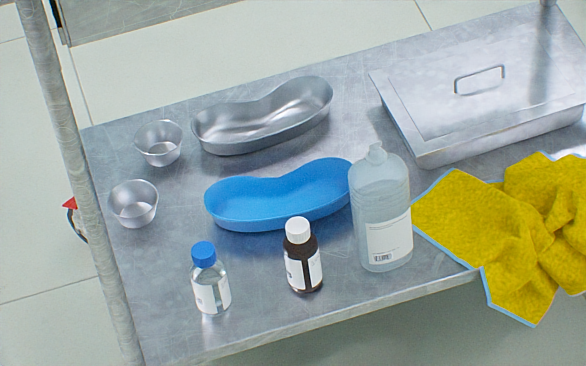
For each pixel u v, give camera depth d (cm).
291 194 209.0
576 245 196.9
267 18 272.3
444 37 228.0
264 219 201.5
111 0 157.4
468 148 208.5
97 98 262.7
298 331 195.2
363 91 221.9
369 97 220.9
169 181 213.6
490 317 221.7
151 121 217.2
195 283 191.9
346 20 269.7
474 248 198.7
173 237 206.4
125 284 201.6
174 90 262.0
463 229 201.6
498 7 267.8
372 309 196.5
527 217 196.9
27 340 228.0
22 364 225.0
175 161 216.2
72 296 232.9
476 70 210.9
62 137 161.6
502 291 197.0
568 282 199.3
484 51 217.5
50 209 245.9
